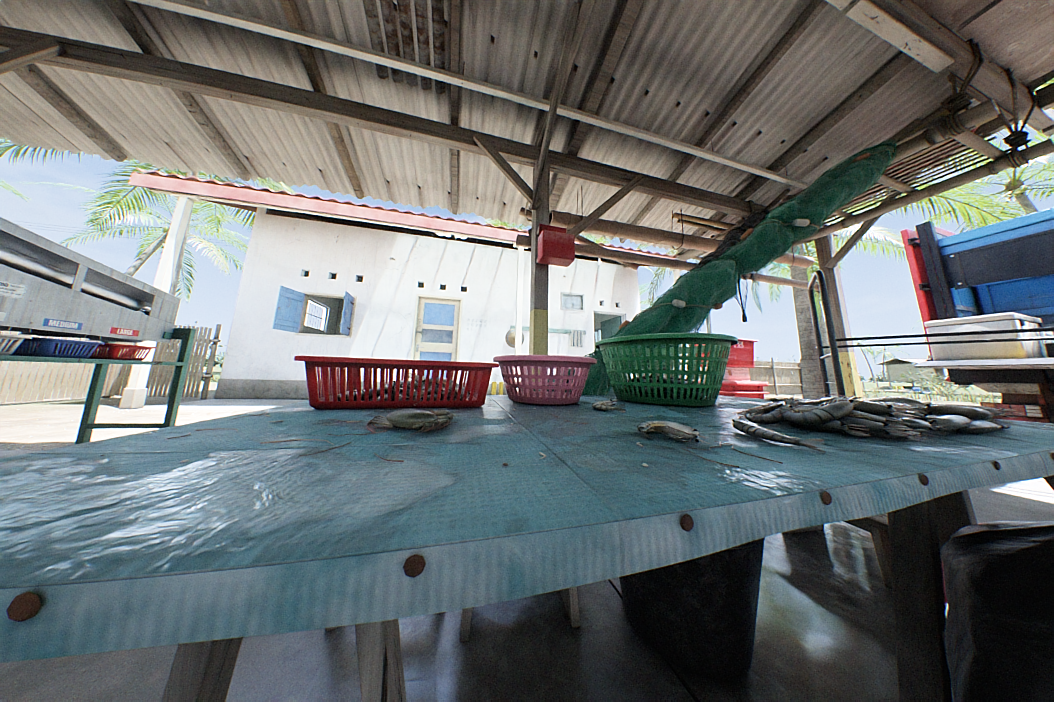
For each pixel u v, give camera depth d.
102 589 0.076
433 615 0.538
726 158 1.605
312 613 0.087
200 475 0.151
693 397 0.570
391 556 0.098
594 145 1.660
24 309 0.908
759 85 1.402
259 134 1.493
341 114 1.274
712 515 0.138
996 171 1.401
